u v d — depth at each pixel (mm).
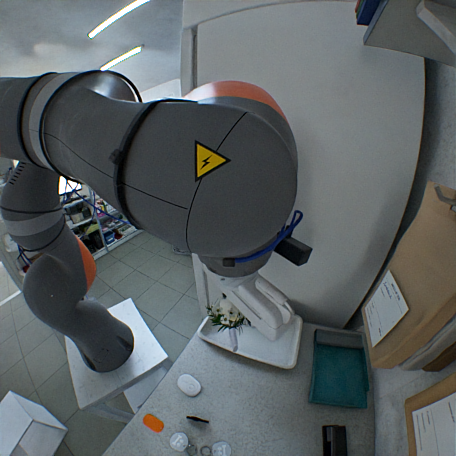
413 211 277
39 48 652
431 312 81
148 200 84
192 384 279
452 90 108
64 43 773
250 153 74
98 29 764
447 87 117
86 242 2001
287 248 237
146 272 1909
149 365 438
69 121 86
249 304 211
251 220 90
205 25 282
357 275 373
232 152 73
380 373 218
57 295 271
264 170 78
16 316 915
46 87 89
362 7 86
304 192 368
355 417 165
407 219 300
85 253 372
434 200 114
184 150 72
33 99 86
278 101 312
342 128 277
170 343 1119
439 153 181
